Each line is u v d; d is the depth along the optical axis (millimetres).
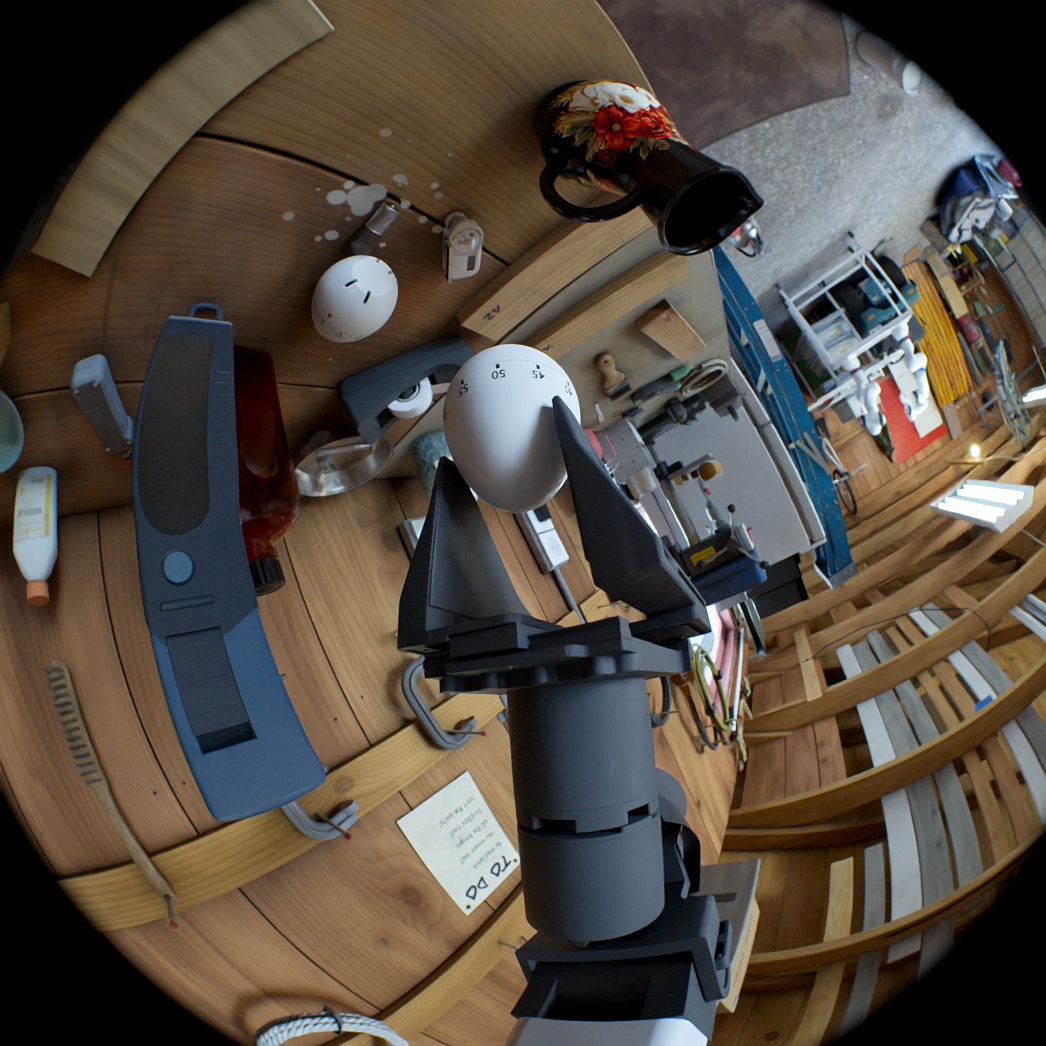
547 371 150
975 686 714
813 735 1431
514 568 833
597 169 155
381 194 176
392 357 365
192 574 102
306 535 485
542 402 143
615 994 52
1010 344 1602
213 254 138
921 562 3222
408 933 266
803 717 1561
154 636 79
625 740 110
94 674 166
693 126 753
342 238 197
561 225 276
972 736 508
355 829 328
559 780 104
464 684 130
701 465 1079
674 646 160
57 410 104
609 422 974
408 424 519
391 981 188
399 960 224
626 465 1008
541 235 284
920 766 653
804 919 526
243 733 92
